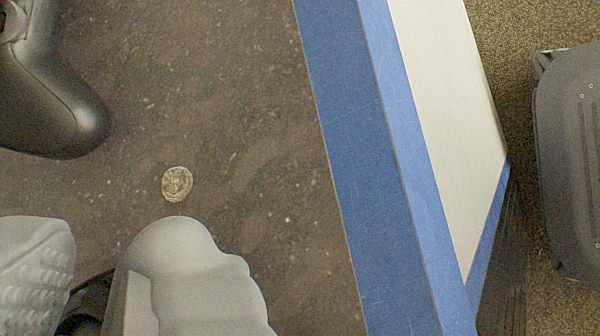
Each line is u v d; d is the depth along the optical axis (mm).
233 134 211
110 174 222
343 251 193
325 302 191
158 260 105
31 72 204
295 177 202
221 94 215
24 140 200
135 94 225
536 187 1037
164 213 213
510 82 1082
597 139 837
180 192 211
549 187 881
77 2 240
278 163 204
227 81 216
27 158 233
